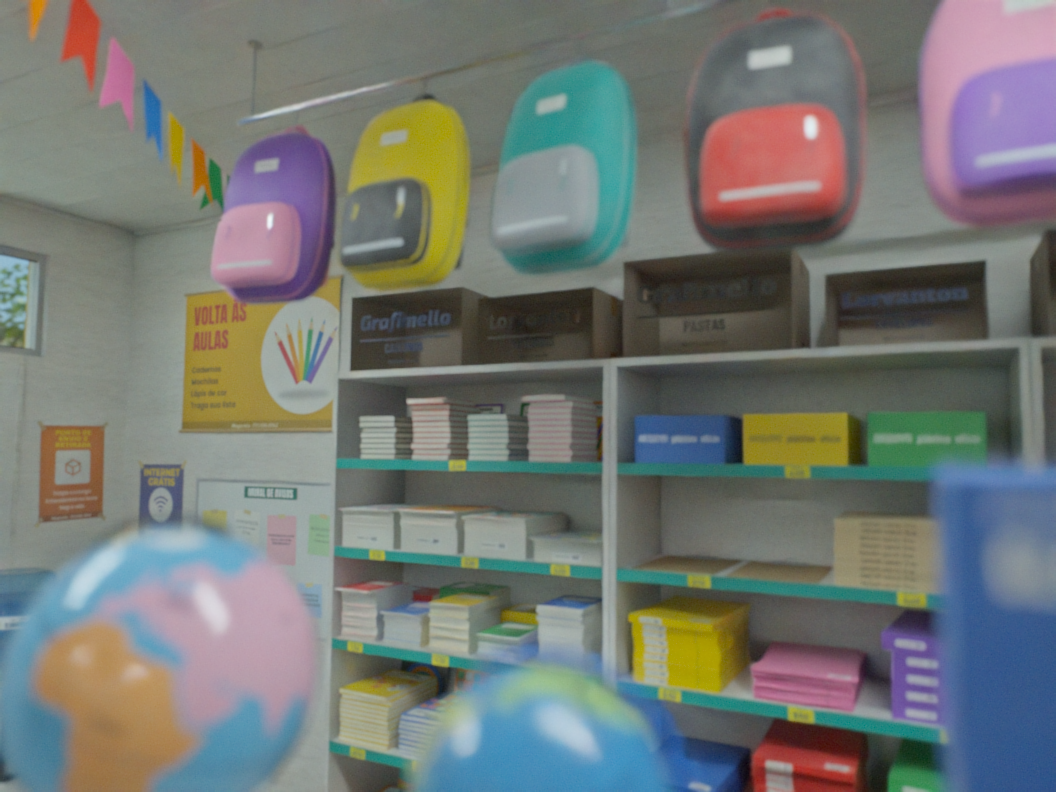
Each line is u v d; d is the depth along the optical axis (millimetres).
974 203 1192
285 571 3281
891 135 2327
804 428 2018
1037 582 384
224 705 714
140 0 1878
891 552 1908
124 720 679
